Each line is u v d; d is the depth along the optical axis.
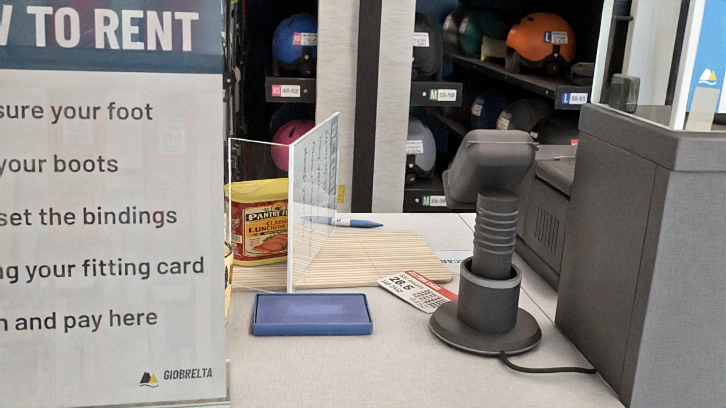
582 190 0.631
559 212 0.746
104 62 0.491
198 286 0.517
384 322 0.677
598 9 2.399
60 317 0.500
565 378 0.591
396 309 0.706
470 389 0.567
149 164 0.503
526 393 0.565
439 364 0.604
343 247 0.859
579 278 0.637
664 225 0.507
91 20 0.488
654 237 0.515
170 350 0.516
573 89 2.039
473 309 0.633
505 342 0.618
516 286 0.626
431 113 3.543
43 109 0.486
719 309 0.534
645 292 0.527
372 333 0.654
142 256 0.507
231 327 0.653
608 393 0.571
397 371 0.589
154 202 0.506
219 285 0.519
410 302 0.717
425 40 1.992
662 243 0.511
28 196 0.489
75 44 0.487
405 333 0.657
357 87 1.811
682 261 0.518
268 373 0.577
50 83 0.486
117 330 0.508
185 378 0.520
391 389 0.562
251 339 0.632
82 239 0.498
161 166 0.505
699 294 0.528
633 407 0.549
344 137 1.906
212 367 0.523
